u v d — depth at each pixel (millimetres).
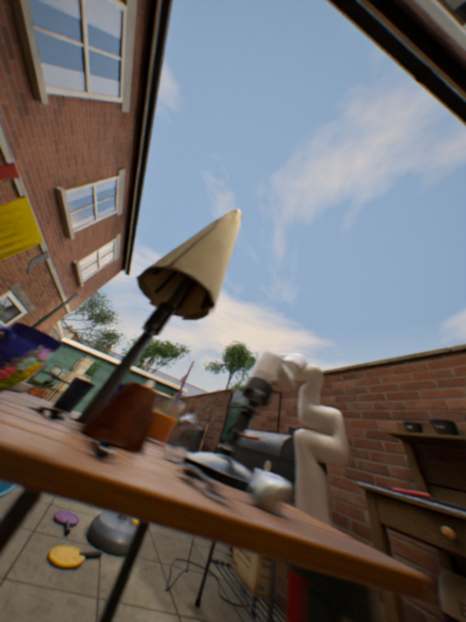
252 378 510
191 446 3084
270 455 1258
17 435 148
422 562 969
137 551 538
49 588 892
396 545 1065
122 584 498
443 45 2164
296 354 800
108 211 4354
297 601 457
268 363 550
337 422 688
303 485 600
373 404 1547
